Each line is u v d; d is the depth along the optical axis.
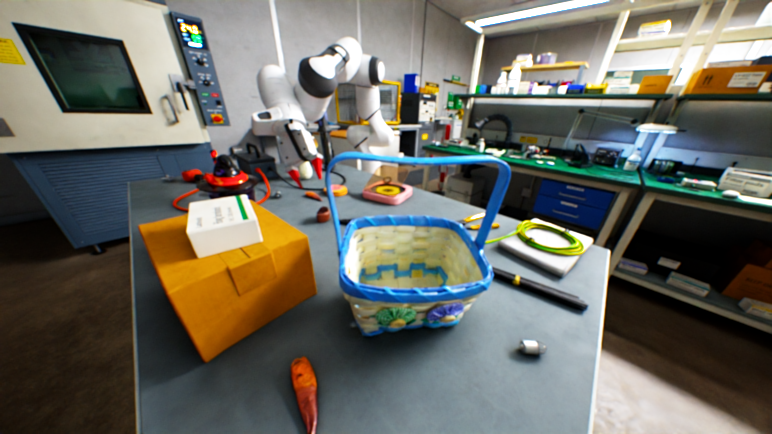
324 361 0.266
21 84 1.148
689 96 1.273
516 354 0.286
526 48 5.837
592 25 4.944
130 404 0.840
